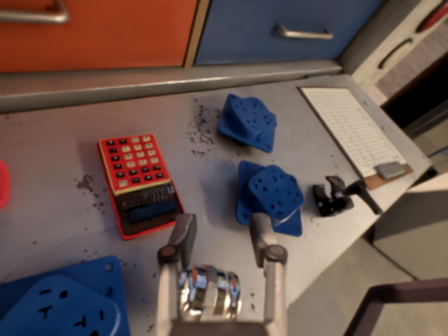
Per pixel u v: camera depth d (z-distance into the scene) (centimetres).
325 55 72.0
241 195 32.0
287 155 44.4
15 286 18.8
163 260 11.0
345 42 71.7
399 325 129.2
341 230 39.7
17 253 22.1
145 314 23.5
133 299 23.7
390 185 52.6
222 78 49.6
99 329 18.0
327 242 37.2
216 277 22.2
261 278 30.0
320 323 47.4
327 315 48.8
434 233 123.6
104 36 33.0
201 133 39.0
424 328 134.6
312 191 41.9
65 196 26.2
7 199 23.8
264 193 31.2
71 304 18.1
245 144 40.8
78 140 30.2
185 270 21.7
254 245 13.1
